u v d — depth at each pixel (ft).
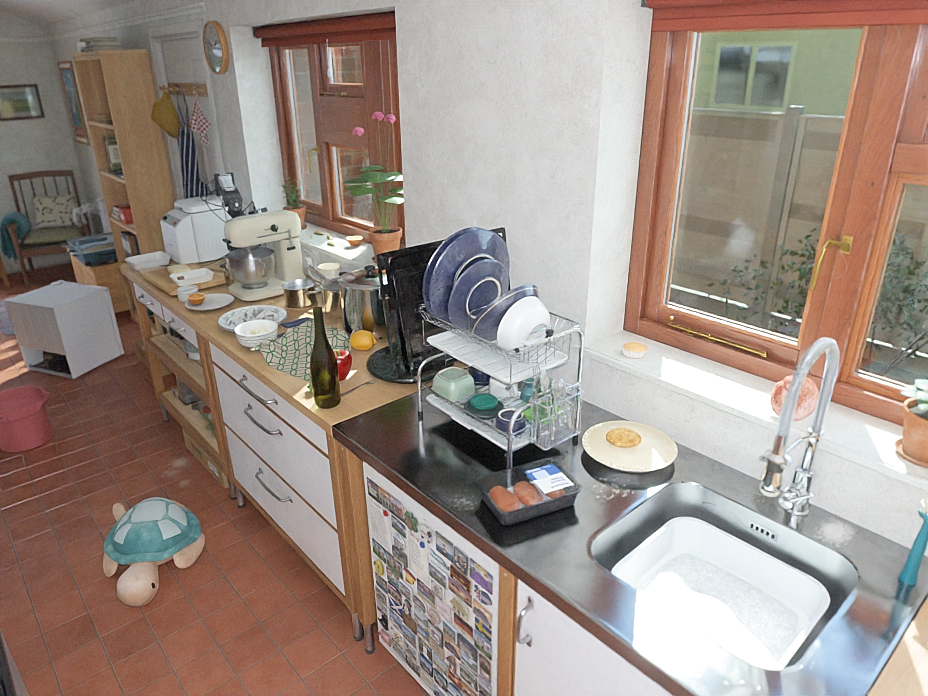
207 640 7.331
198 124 11.698
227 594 7.978
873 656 3.597
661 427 5.773
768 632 4.314
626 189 5.897
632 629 3.814
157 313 9.983
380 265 5.624
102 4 14.061
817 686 3.432
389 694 6.689
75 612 7.704
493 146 6.380
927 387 4.256
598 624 3.852
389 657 7.113
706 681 3.479
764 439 5.031
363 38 8.188
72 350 13.314
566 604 4.036
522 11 5.643
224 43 10.130
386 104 8.510
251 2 9.240
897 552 4.363
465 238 5.360
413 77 7.000
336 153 10.145
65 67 18.569
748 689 3.428
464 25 6.214
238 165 11.157
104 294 13.875
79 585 8.112
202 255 10.818
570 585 4.146
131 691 6.716
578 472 5.285
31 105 19.500
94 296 13.643
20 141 19.645
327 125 9.761
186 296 9.118
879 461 4.389
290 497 7.623
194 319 8.515
